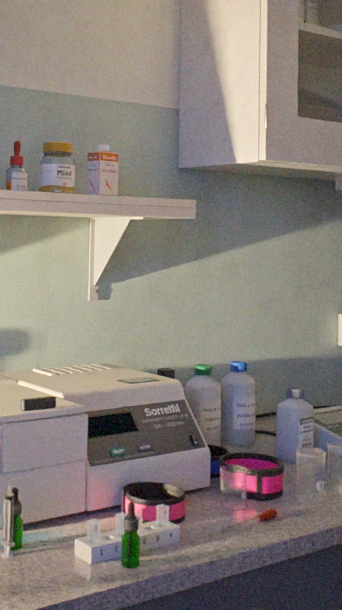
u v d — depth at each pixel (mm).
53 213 1530
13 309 1701
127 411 1438
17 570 1100
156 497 1367
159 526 1213
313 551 1264
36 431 1264
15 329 1702
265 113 1735
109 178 1680
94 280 1807
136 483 1361
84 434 1313
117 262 1854
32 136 1740
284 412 1676
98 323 1820
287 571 1258
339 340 2259
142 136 1905
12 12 1722
